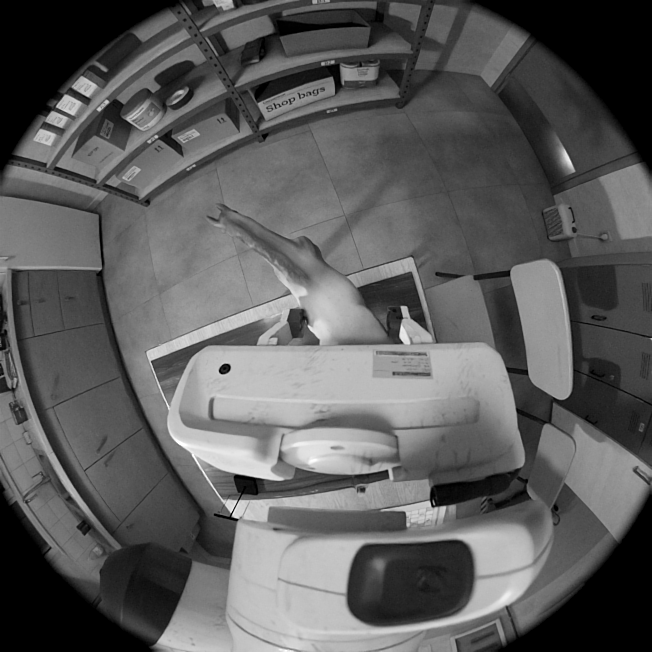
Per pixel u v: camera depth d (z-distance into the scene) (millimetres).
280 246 165
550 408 1213
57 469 510
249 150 1107
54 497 551
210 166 1133
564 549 569
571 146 580
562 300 366
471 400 108
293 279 172
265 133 1084
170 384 537
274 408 118
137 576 51
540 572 547
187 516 1304
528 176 991
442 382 116
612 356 563
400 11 358
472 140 997
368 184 1107
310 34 424
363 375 125
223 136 970
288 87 774
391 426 106
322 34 430
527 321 531
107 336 1229
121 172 796
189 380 127
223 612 58
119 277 1275
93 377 1027
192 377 130
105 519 657
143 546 80
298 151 1097
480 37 403
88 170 815
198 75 581
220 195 1160
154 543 92
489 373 115
